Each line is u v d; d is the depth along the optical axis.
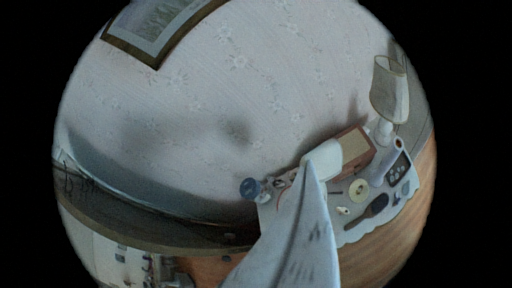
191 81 0.265
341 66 0.245
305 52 0.228
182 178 0.576
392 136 0.252
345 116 0.419
